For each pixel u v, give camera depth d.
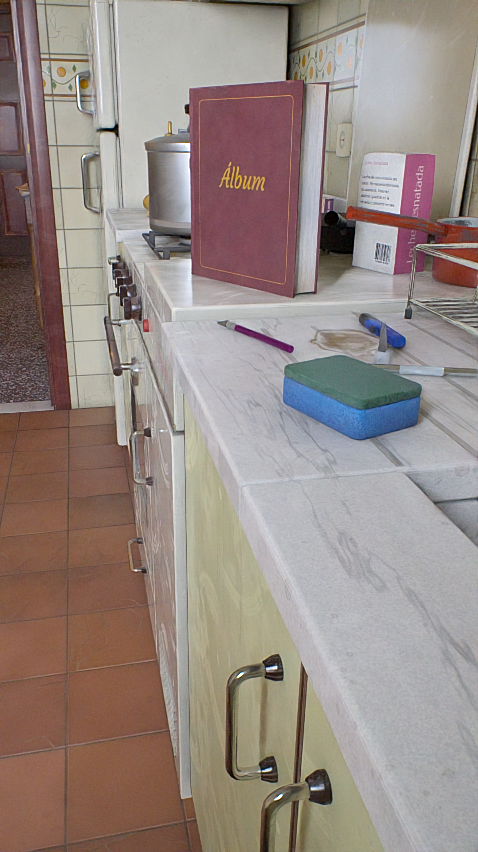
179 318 0.803
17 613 1.662
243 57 2.011
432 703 0.259
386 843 0.231
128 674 1.476
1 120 6.106
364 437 0.484
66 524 2.046
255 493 0.411
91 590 1.749
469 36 1.128
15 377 3.296
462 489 0.462
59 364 2.824
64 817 1.165
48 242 2.629
